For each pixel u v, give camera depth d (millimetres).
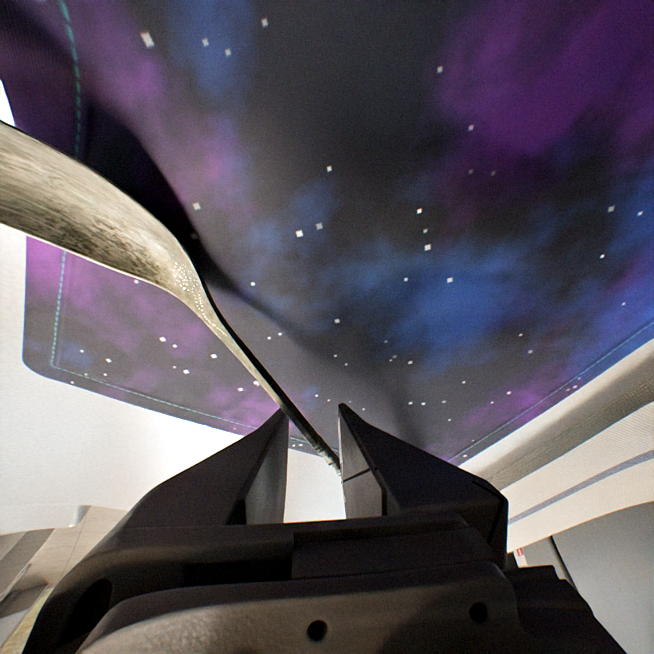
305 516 246
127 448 181
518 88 80
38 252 103
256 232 102
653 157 92
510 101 82
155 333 126
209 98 79
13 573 1558
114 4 70
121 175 89
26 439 171
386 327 129
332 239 104
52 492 210
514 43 75
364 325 128
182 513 59
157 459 188
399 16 71
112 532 53
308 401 156
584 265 114
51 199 85
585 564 340
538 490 212
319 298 119
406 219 101
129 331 125
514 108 83
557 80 79
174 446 180
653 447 183
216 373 141
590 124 86
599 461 191
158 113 81
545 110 83
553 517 248
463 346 137
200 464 80
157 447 180
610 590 323
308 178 93
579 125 86
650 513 314
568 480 206
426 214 101
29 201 83
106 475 200
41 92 78
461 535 54
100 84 77
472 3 70
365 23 71
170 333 126
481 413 167
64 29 72
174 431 171
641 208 101
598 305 126
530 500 222
